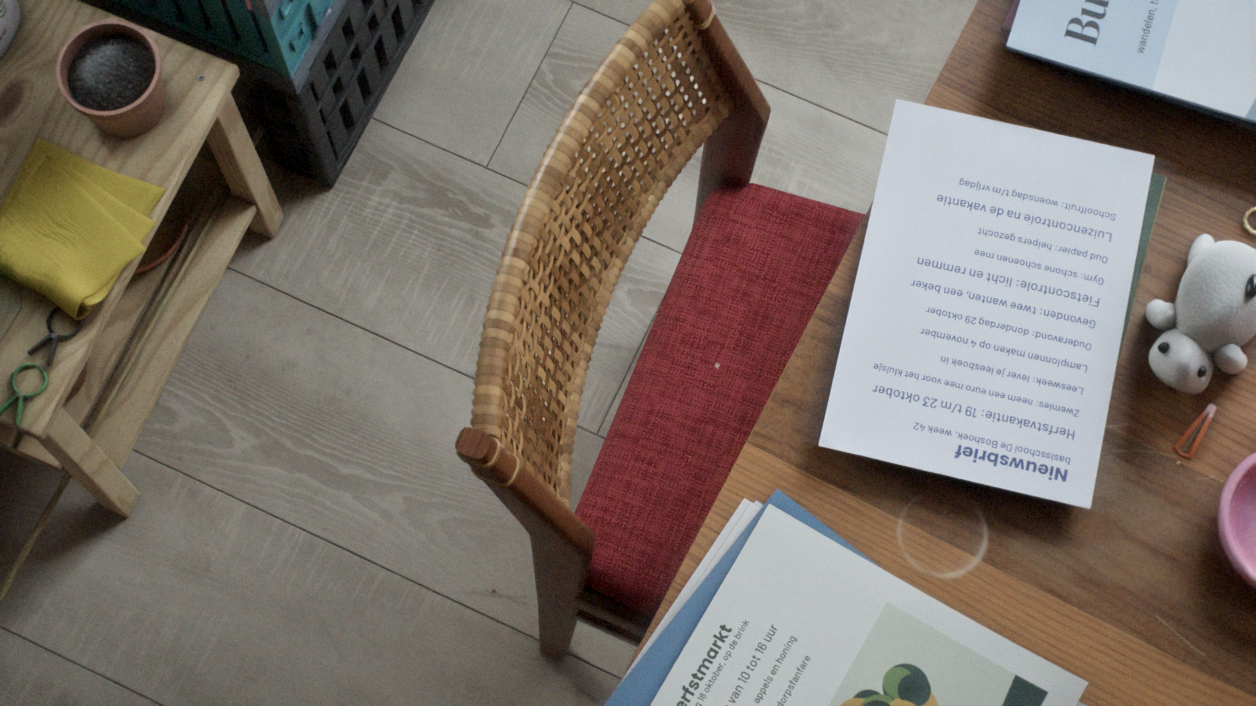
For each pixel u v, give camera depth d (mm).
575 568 1874
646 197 1864
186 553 2434
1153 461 1677
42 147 2147
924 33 2625
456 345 2507
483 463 1647
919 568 1653
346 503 2451
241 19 2180
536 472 1740
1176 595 1645
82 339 2090
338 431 2477
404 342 2509
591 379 2494
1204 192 1745
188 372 2499
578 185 1787
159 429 2478
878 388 1677
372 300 2524
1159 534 1660
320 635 2406
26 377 2079
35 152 2146
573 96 2602
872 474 1675
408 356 2503
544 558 1887
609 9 2636
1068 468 1656
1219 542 1658
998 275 1705
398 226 2552
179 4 2219
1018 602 1644
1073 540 1659
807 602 1636
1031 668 1616
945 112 1748
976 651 1624
